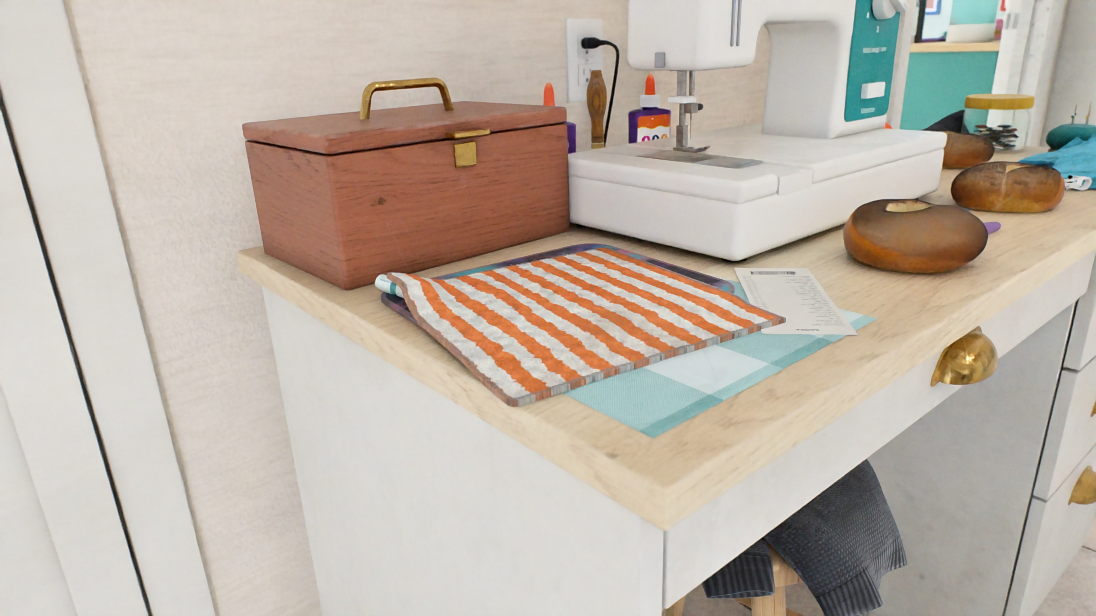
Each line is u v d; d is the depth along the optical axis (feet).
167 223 2.446
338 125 2.113
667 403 1.349
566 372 1.458
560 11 3.293
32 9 2.049
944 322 1.684
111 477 2.509
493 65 3.132
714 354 1.548
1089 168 2.957
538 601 1.589
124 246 2.379
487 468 1.613
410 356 1.655
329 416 2.340
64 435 2.342
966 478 3.469
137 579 2.613
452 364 1.551
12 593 2.380
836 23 2.583
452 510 1.808
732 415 1.302
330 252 2.051
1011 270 2.007
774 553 2.411
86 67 2.194
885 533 2.537
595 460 1.213
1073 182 2.893
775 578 2.361
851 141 2.659
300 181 2.075
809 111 2.777
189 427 2.663
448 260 2.255
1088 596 4.151
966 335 2.044
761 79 4.396
